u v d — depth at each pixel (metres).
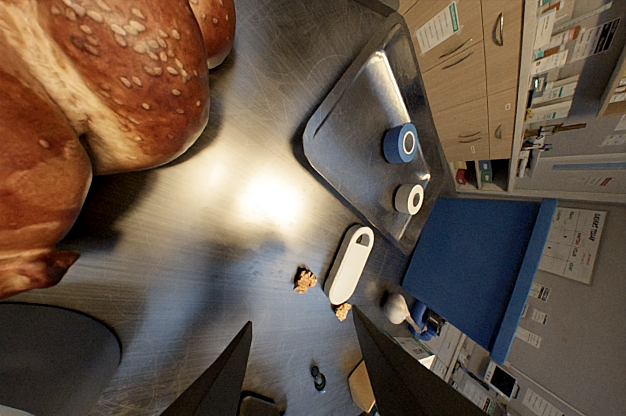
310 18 0.124
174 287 0.107
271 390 0.180
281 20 0.113
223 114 0.104
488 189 1.859
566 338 1.601
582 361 1.474
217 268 0.121
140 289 0.097
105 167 0.067
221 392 0.059
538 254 0.199
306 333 0.195
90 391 0.074
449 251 0.287
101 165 0.065
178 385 0.120
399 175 0.247
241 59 0.104
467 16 0.743
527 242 0.215
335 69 0.146
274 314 0.161
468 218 0.283
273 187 0.134
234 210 0.120
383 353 0.063
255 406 0.151
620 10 0.753
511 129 1.112
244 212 0.124
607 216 1.726
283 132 0.130
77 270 0.080
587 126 1.250
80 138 0.056
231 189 0.116
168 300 0.106
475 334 0.220
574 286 1.708
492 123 1.141
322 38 0.133
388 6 0.156
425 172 0.300
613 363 1.351
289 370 0.190
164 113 0.059
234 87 0.105
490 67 0.871
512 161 1.327
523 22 0.676
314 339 0.206
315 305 0.194
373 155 0.201
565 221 1.956
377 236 0.246
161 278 0.102
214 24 0.071
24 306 0.070
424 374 0.052
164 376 0.113
